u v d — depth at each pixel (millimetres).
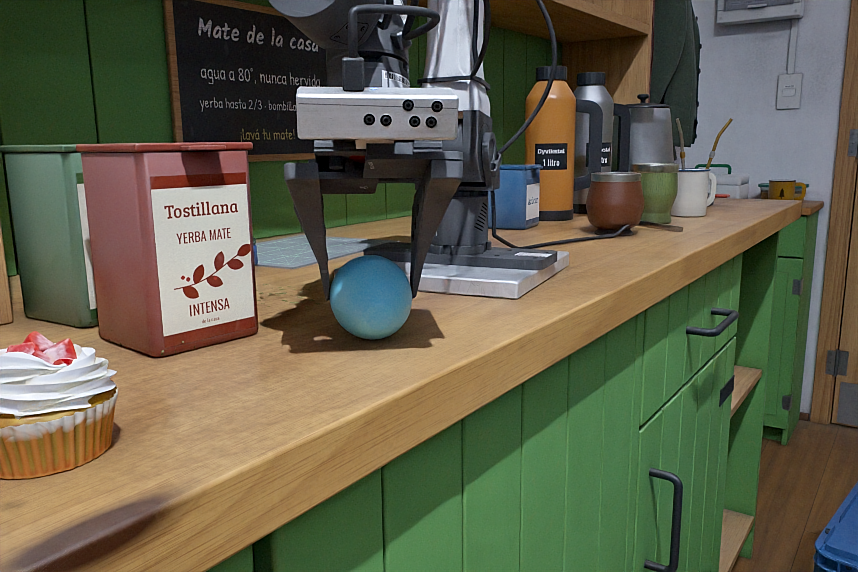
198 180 477
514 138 728
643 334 831
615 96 1789
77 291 547
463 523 528
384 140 436
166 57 913
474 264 712
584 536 738
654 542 960
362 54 470
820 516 1989
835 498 2087
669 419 958
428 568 492
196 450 330
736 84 2613
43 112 794
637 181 1034
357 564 425
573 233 1087
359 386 415
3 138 763
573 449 689
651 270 771
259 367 453
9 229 778
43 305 573
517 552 608
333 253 904
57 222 543
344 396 399
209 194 484
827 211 2513
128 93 875
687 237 1026
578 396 685
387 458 401
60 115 810
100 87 845
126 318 488
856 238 2476
